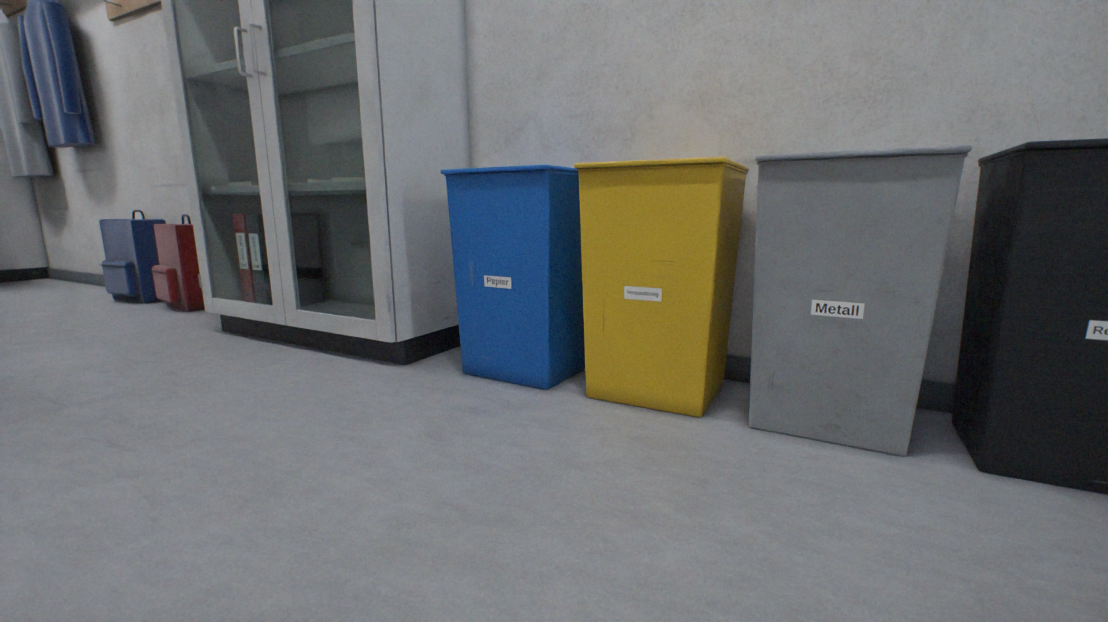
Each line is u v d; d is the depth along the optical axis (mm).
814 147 1290
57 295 2947
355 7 1397
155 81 2619
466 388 1417
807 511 841
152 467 985
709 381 1246
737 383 1456
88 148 3080
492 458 1020
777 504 861
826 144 1276
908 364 986
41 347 1840
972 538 772
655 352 1230
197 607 639
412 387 1425
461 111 1727
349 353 1745
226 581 684
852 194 972
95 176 3101
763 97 1324
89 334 2030
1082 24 1031
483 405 1295
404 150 1529
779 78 1299
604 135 1544
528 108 1648
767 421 1137
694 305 1163
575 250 1429
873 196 957
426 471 970
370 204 1502
